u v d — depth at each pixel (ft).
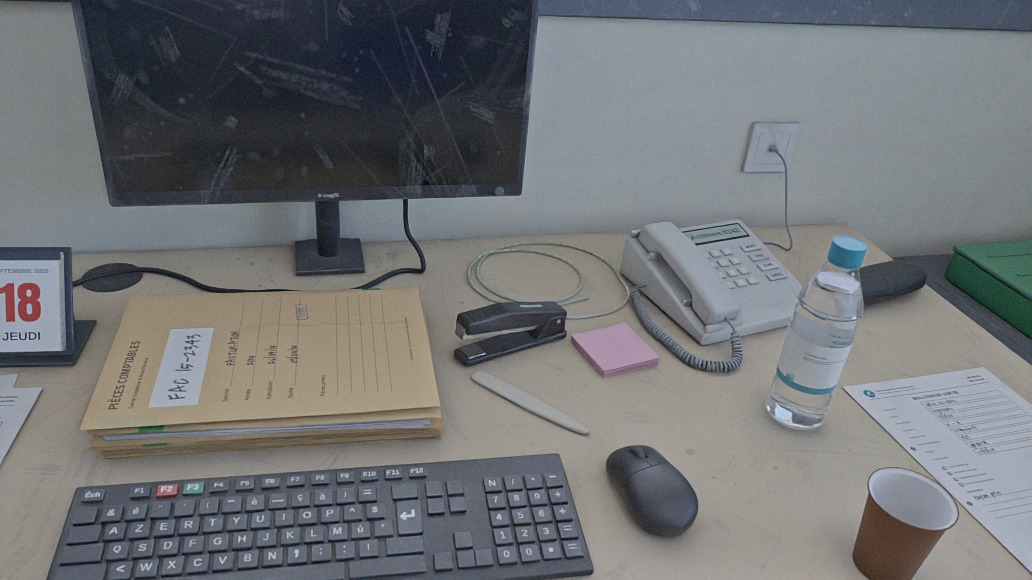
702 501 2.477
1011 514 2.532
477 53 3.061
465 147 3.246
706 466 2.616
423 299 3.363
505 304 3.025
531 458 2.494
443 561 2.144
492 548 2.208
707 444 2.710
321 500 2.271
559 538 2.256
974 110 4.297
